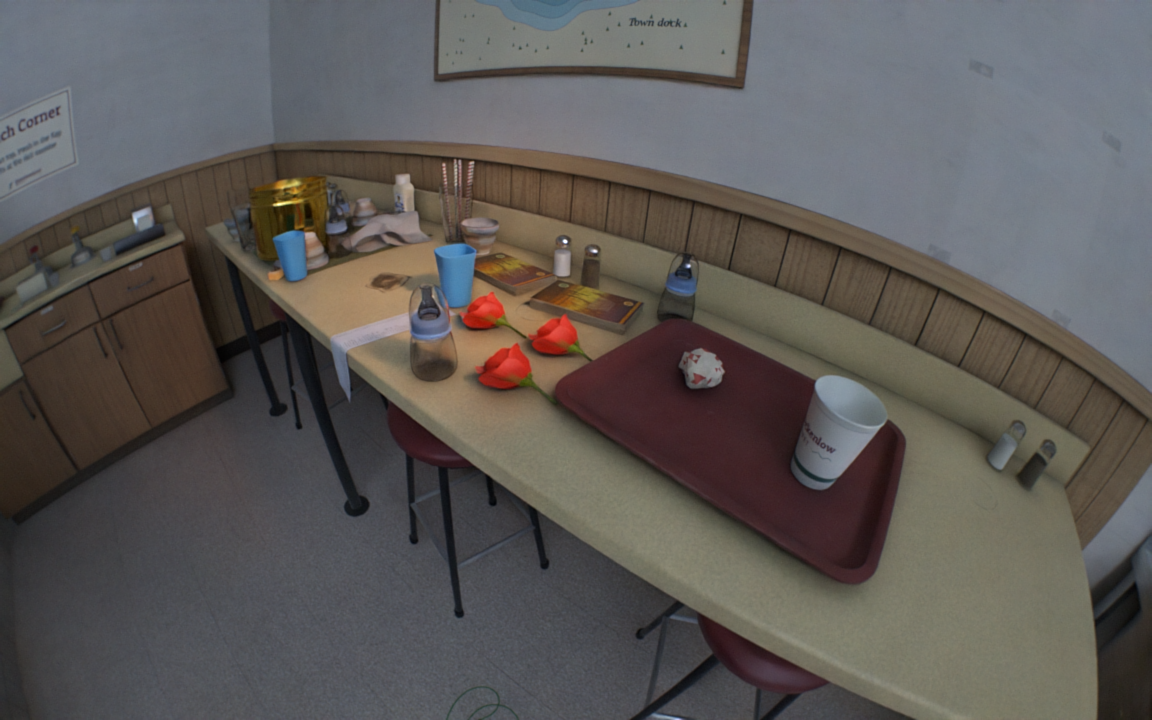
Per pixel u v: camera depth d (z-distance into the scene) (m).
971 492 0.405
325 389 1.971
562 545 1.371
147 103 1.180
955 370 0.509
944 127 0.398
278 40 1.444
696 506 0.411
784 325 0.696
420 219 1.229
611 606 1.188
